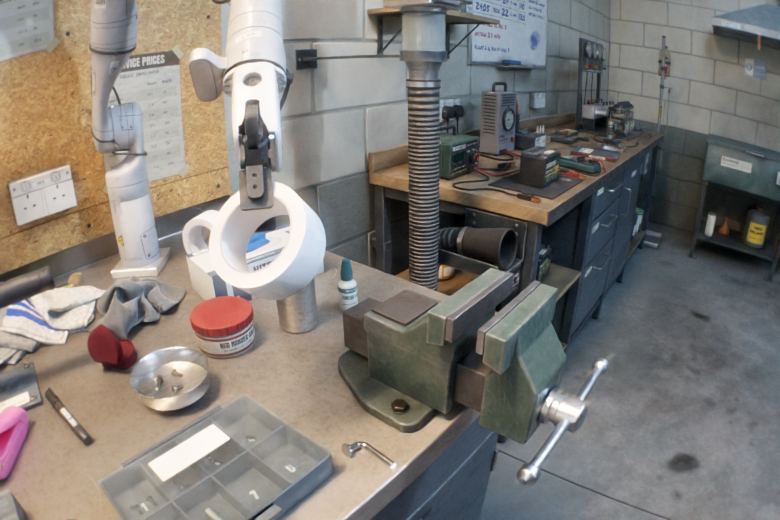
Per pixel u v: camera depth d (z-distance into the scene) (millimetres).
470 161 1567
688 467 1355
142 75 873
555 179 1495
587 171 1637
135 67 853
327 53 1322
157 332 674
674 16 3084
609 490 1332
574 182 1496
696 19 2962
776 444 1332
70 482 374
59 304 658
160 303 713
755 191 2608
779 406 1533
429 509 641
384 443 487
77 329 654
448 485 671
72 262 863
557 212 1274
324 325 712
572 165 1678
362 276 868
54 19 661
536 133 2038
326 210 1502
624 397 1779
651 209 3833
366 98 1506
